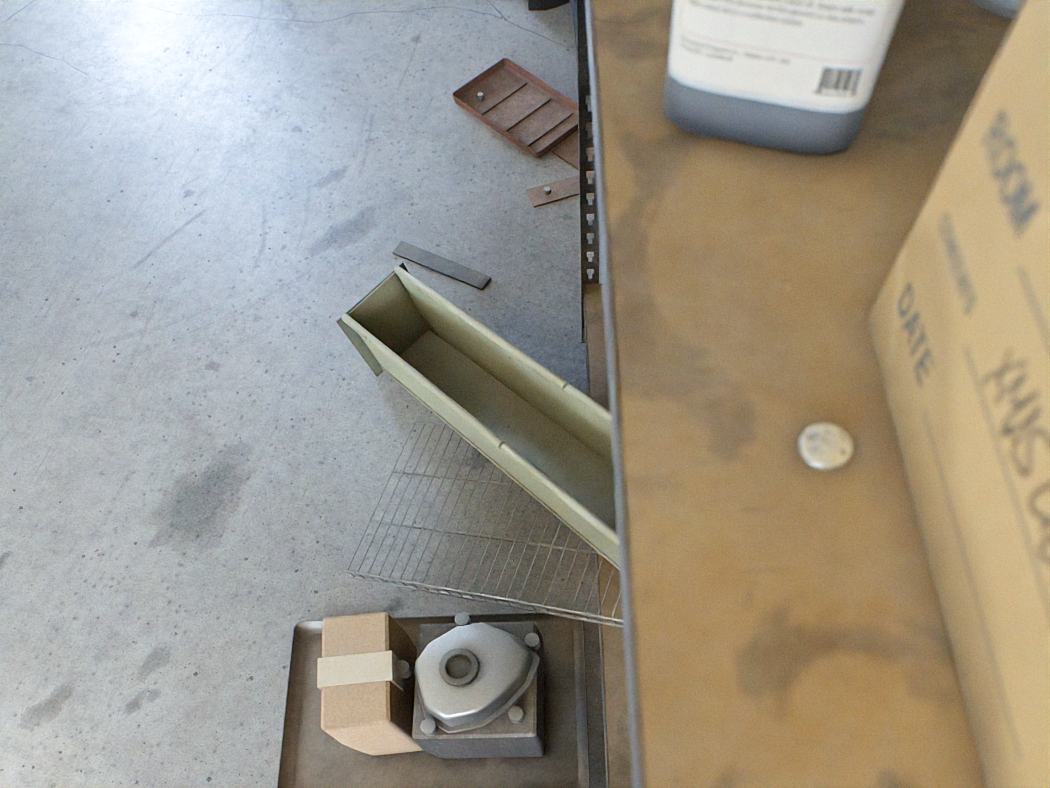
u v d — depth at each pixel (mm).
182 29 1778
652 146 581
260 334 1461
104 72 1731
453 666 960
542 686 1081
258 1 1809
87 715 1204
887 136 580
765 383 503
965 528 407
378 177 1600
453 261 1516
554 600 1257
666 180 568
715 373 506
